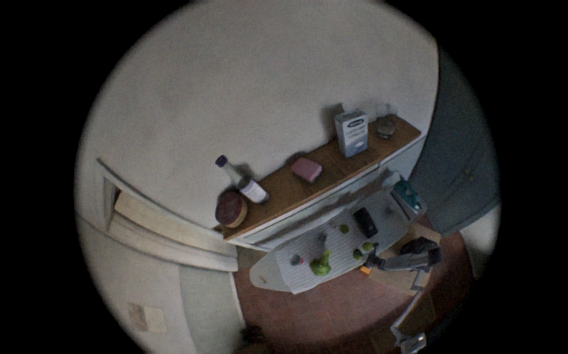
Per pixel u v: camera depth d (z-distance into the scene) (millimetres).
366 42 174
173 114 234
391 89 335
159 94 165
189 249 1256
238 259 1979
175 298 756
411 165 984
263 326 1220
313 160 485
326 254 713
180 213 535
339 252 740
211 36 112
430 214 960
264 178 544
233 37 139
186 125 280
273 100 324
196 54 138
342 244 758
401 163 859
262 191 437
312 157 495
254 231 910
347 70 275
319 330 987
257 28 134
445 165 567
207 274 1425
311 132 450
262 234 975
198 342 517
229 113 312
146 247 702
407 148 718
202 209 572
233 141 386
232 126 346
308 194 422
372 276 665
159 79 132
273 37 167
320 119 415
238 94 278
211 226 706
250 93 287
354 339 731
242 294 1615
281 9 88
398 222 649
